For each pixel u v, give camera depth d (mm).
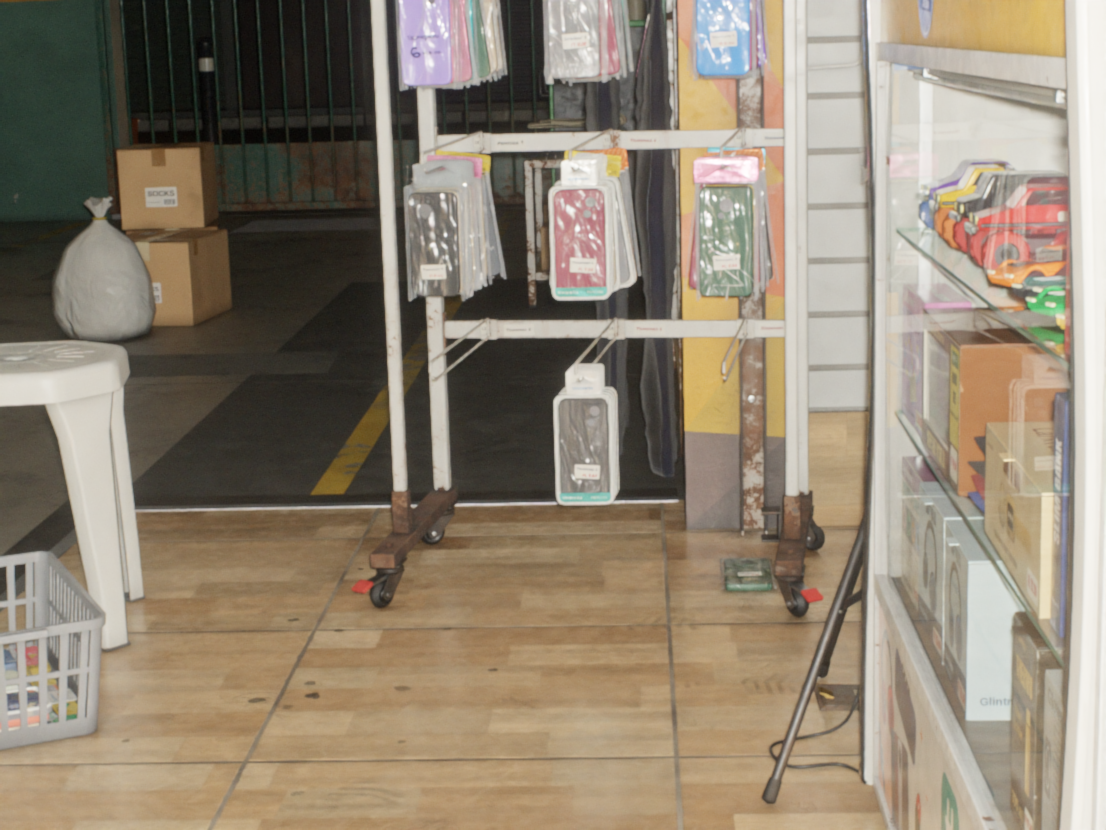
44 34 10195
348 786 2479
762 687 2800
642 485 4044
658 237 3751
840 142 3529
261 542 3682
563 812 2377
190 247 6425
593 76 3025
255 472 4271
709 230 3037
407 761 2558
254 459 4402
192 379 5452
